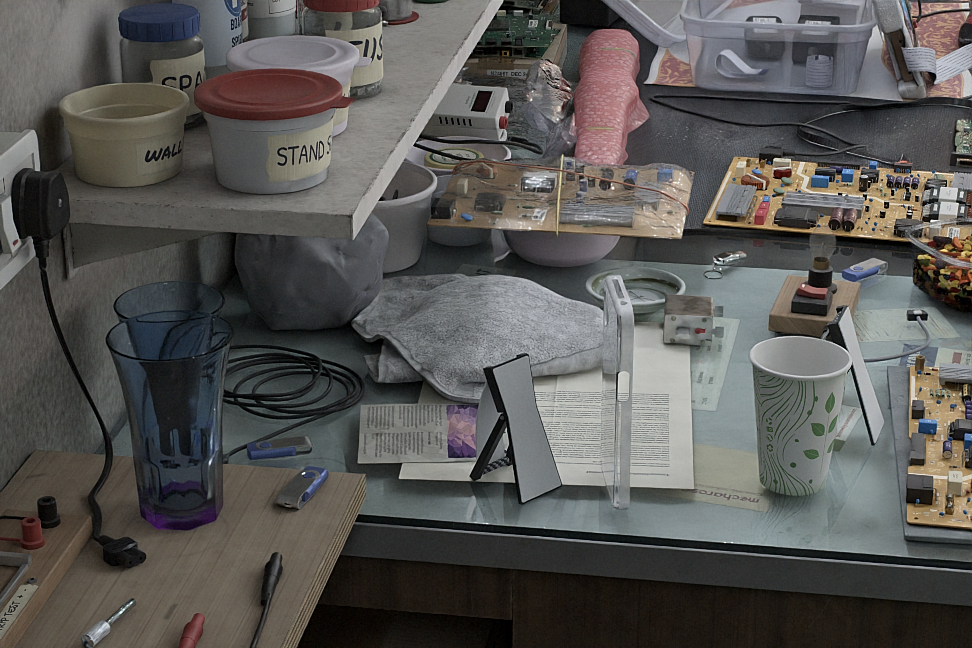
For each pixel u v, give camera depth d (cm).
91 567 139.8
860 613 157.1
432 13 200.0
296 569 139.4
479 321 182.8
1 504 148.2
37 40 152.3
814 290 190.7
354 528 159.1
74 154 153.8
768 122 250.3
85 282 165.8
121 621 133.3
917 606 156.1
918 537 154.7
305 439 169.0
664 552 155.4
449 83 183.2
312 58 162.5
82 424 167.2
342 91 152.8
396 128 166.1
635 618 160.6
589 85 250.4
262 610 134.5
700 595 158.8
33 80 152.1
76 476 152.2
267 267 188.7
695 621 159.8
